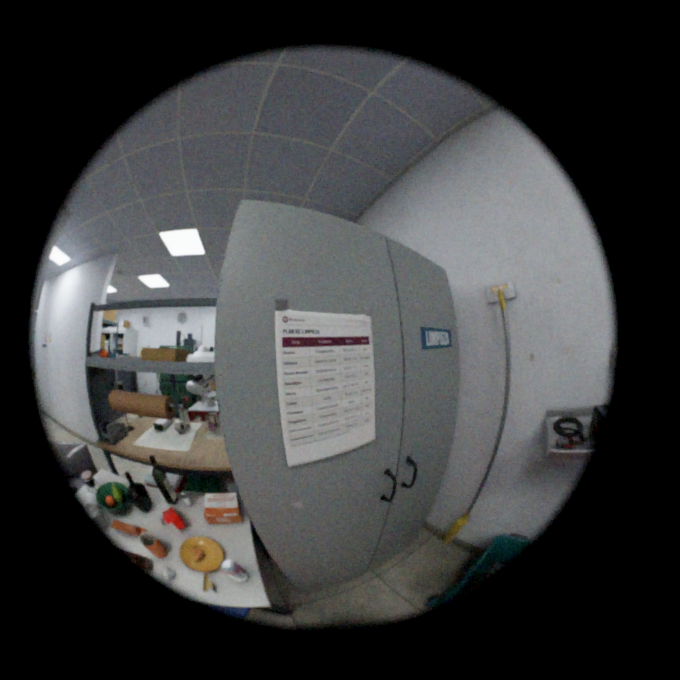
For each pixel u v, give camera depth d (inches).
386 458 13.73
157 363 21.04
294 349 11.22
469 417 23.74
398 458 14.62
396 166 31.47
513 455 11.42
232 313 9.81
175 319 132.05
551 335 8.97
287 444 10.10
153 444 20.77
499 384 18.78
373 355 14.00
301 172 36.65
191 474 22.16
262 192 43.04
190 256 70.71
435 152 19.84
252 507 8.04
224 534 9.92
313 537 9.21
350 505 11.47
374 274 15.23
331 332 12.49
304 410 10.98
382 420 13.82
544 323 10.35
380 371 14.17
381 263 15.92
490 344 21.38
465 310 26.58
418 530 17.18
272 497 8.92
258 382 10.06
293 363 11.08
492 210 15.00
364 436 12.74
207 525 10.38
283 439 10.17
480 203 16.87
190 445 27.02
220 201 41.84
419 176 28.78
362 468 12.46
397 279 16.67
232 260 10.01
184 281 97.24
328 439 11.41
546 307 9.67
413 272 18.38
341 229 14.32
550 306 8.82
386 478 13.58
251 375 9.93
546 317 9.86
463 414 25.27
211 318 150.20
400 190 37.09
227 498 17.31
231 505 15.86
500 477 11.74
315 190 45.38
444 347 19.75
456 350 21.76
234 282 10.00
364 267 14.80
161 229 41.86
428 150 21.15
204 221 49.36
